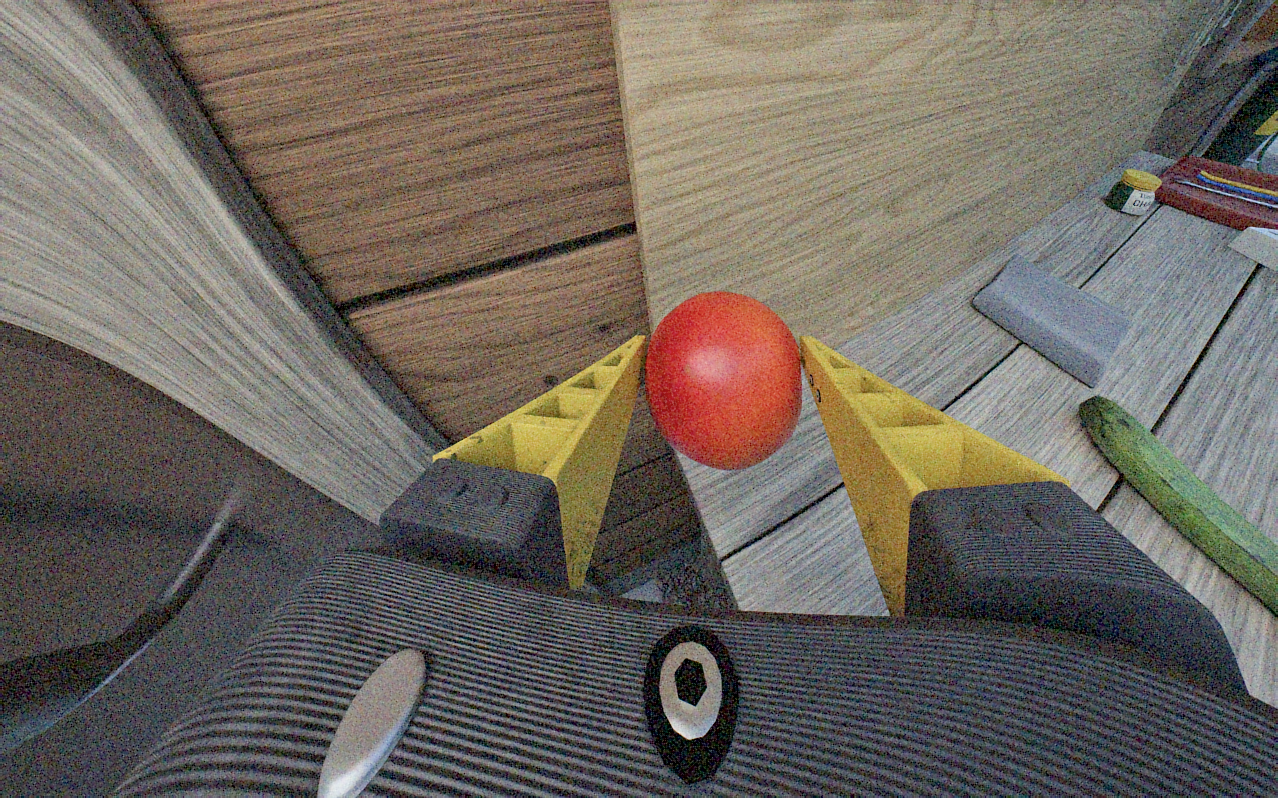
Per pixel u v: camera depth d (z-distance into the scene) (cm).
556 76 17.4
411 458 22.3
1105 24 36.1
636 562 61.4
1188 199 54.2
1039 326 37.0
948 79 26.7
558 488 5.2
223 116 12.3
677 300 25.1
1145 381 31.7
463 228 18.9
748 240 25.2
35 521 16.1
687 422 9.4
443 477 5.0
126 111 9.7
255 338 14.7
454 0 14.3
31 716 15.2
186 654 25.3
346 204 15.9
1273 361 32.3
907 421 6.9
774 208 24.8
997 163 37.6
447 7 14.3
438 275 19.4
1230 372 31.5
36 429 14.3
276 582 26.0
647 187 19.8
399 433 20.9
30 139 9.1
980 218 42.6
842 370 8.8
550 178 19.6
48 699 15.3
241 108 12.5
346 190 15.6
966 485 5.4
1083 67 38.0
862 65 22.2
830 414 8.4
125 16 9.5
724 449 9.1
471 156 17.4
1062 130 43.2
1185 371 32.0
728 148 20.8
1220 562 20.7
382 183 16.2
